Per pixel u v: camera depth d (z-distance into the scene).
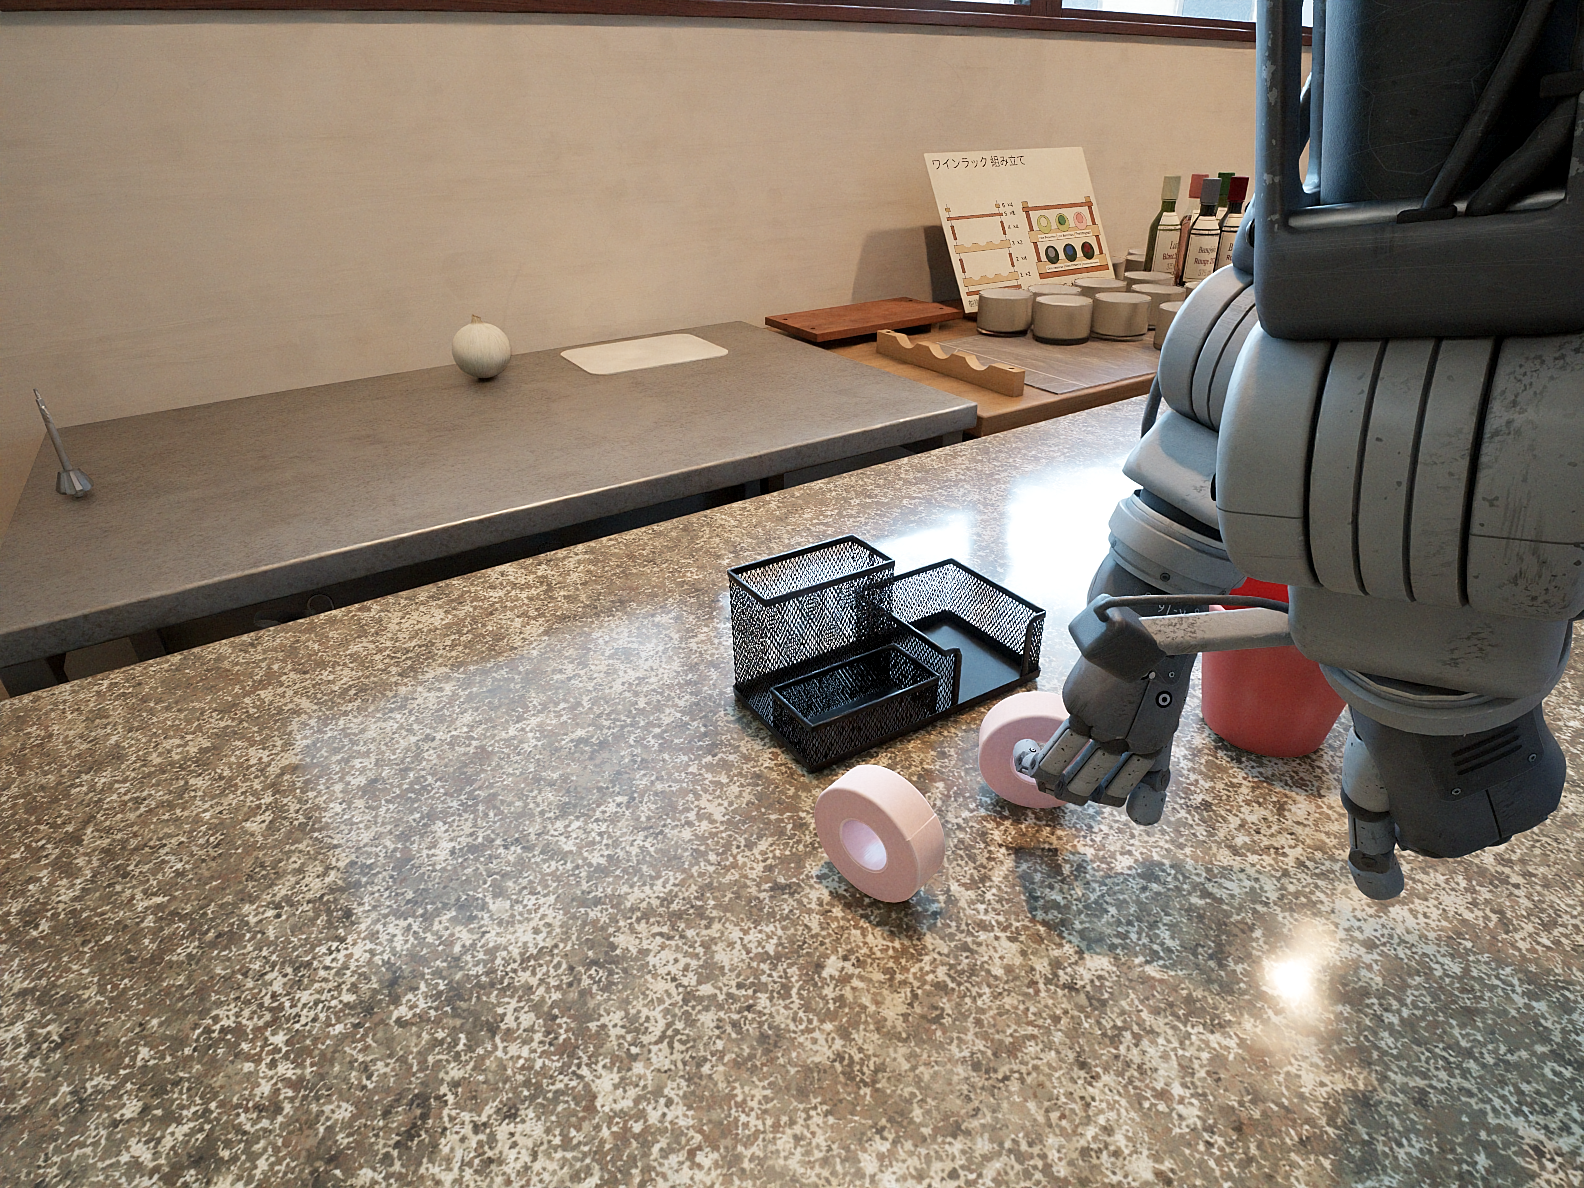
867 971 0.435
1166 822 0.520
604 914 0.469
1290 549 0.203
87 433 1.135
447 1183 0.349
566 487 0.931
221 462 1.023
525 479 0.954
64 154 1.059
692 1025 0.410
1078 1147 0.358
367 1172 0.353
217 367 1.238
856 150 1.635
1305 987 0.420
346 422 1.146
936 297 1.872
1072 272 1.786
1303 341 0.195
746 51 1.455
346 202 1.242
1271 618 0.279
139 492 0.946
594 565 0.827
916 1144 0.361
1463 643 0.224
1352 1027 0.401
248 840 0.519
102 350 1.158
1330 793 0.539
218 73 1.108
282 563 0.788
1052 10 1.773
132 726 0.619
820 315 1.608
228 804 0.547
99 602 0.729
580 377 1.312
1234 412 0.200
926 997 0.421
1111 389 1.300
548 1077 0.389
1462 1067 0.381
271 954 0.447
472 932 0.459
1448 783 0.282
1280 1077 0.381
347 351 1.320
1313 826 0.514
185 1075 0.389
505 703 0.637
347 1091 0.383
